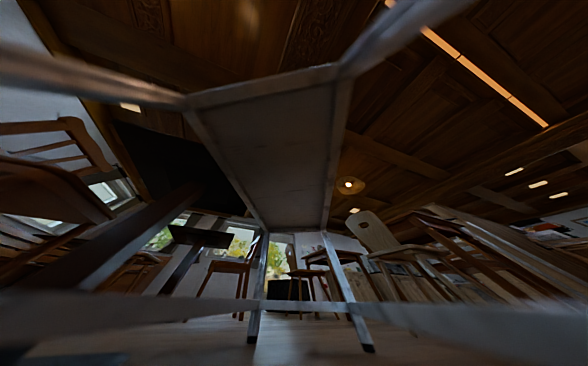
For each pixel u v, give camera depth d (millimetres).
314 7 1135
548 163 2689
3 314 91
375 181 2960
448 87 1785
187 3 1218
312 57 1372
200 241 1356
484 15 1239
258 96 303
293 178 539
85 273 275
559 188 3060
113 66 1562
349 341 496
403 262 909
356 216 1110
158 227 446
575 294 1051
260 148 436
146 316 169
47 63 125
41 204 393
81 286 272
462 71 1531
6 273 341
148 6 1219
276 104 337
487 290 621
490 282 1390
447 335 134
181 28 1331
